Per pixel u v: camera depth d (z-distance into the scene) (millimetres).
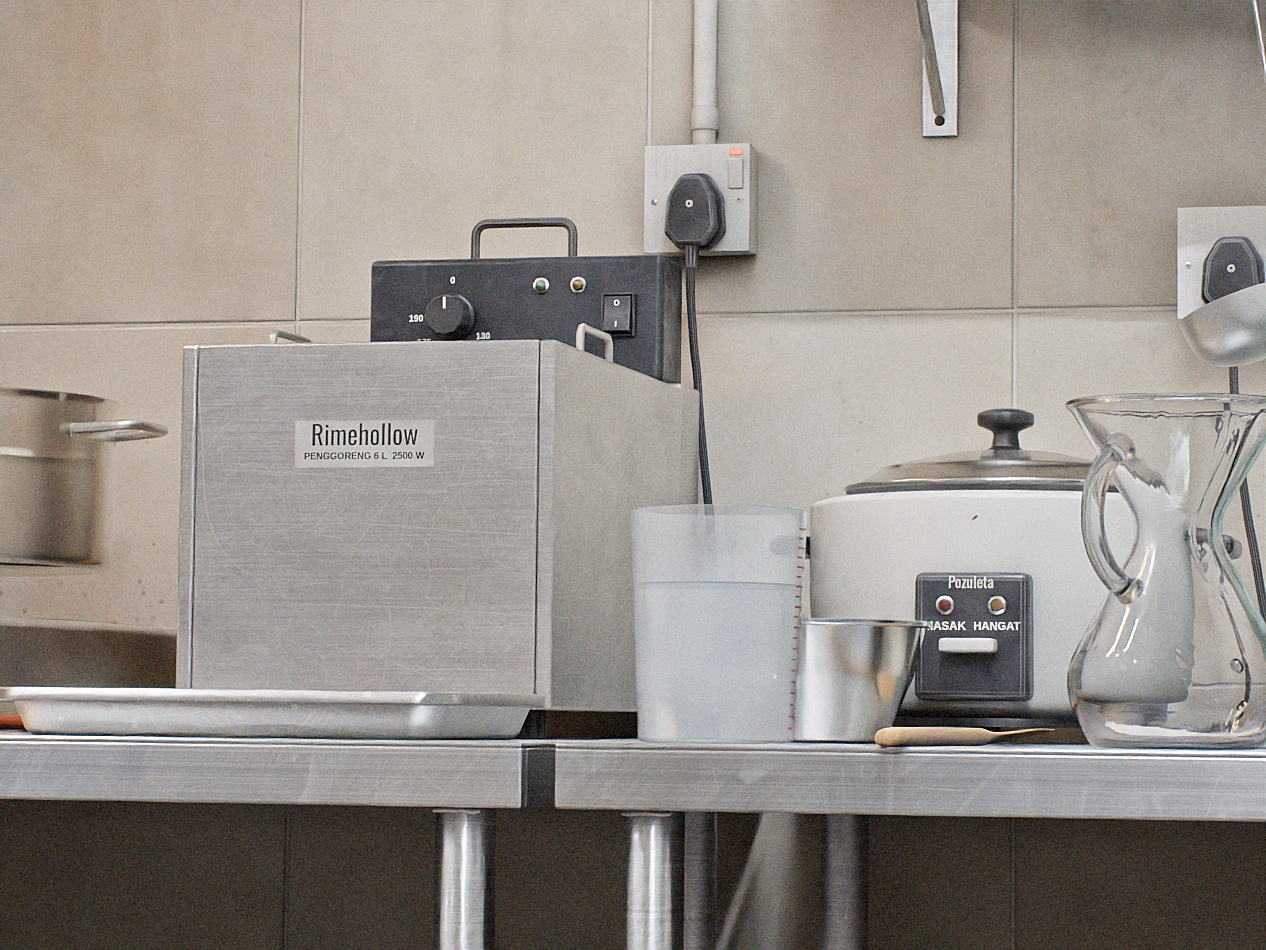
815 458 2873
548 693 2415
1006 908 2808
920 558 2495
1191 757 2070
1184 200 2817
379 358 2463
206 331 3010
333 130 2996
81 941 2995
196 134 3026
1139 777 2075
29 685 2561
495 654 2426
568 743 2161
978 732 2280
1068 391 2828
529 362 2436
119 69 3048
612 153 2935
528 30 2961
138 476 3015
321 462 2467
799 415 2879
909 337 2862
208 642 2477
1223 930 2766
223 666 2473
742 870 2862
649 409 2680
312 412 2472
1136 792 2075
